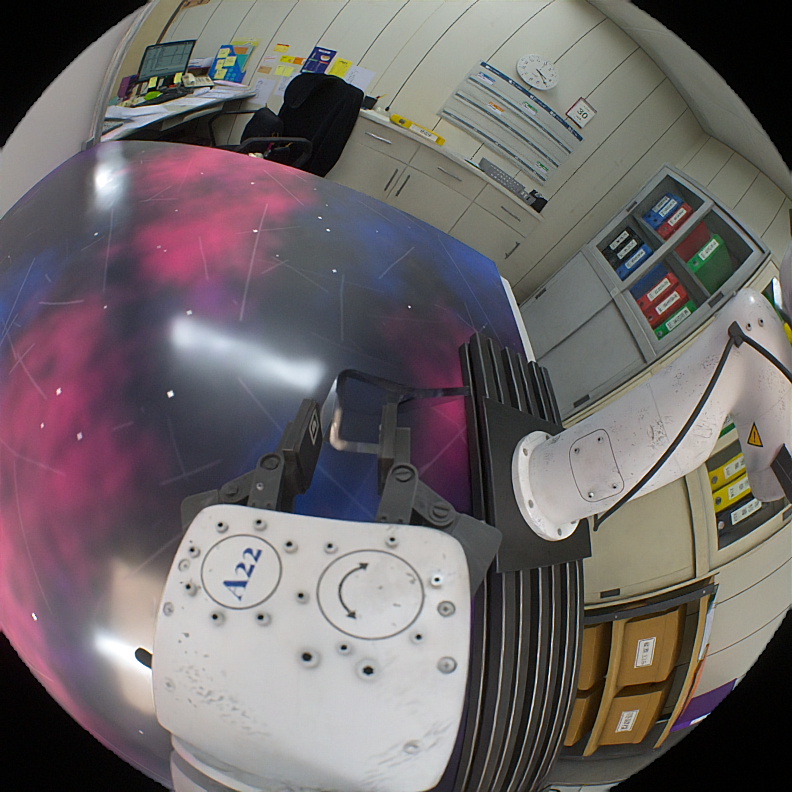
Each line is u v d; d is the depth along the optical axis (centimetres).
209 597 6.5
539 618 22.1
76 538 11.5
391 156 135.3
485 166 140.5
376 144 129.4
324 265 37.9
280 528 9.2
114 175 27.2
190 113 73.0
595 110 97.6
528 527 26.2
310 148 99.0
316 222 42.4
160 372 21.6
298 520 9.6
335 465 25.8
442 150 128.4
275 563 7.9
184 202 31.9
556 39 59.4
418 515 11.6
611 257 136.9
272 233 36.6
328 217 44.6
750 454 10.0
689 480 67.1
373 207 53.6
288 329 30.4
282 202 41.5
